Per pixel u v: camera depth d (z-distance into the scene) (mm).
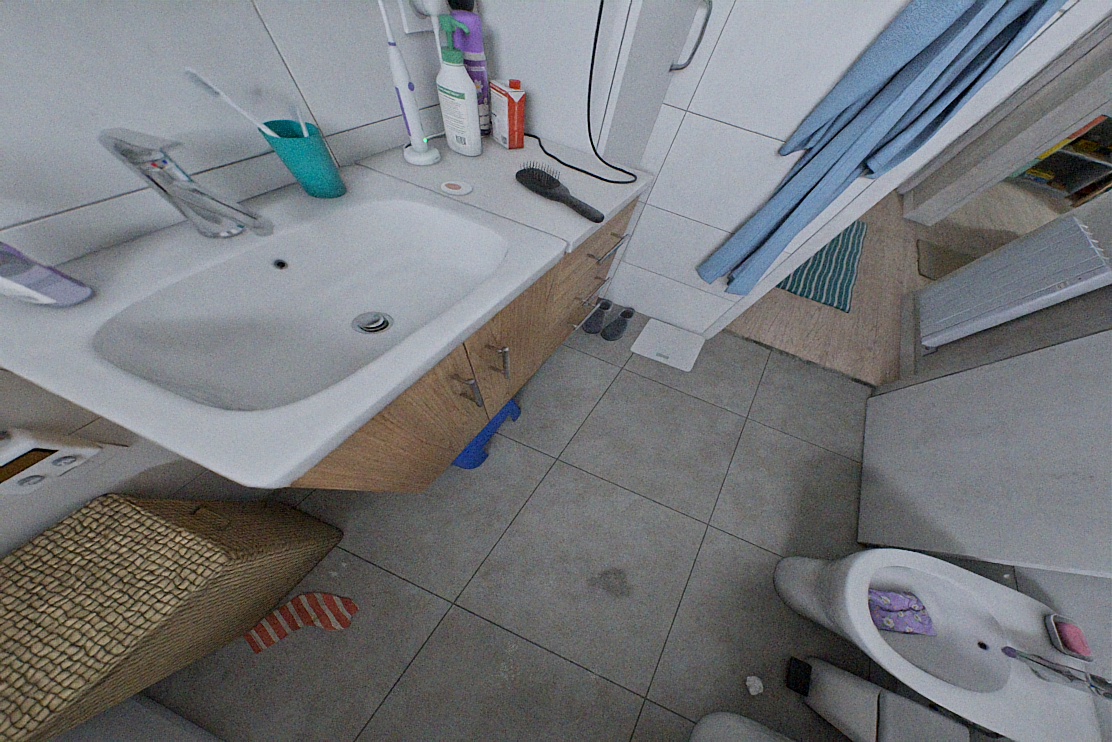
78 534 526
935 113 621
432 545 968
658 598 976
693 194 1032
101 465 559
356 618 855
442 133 682
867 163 716
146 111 372
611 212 633
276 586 765
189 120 403
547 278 595
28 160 331
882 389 1540
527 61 647
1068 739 620
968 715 618
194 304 425
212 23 373
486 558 970
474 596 916
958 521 932
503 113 638
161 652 546
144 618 484
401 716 771
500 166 655
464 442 847
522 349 755
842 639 985
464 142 632
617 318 1504
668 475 1192
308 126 462
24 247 361
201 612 570
